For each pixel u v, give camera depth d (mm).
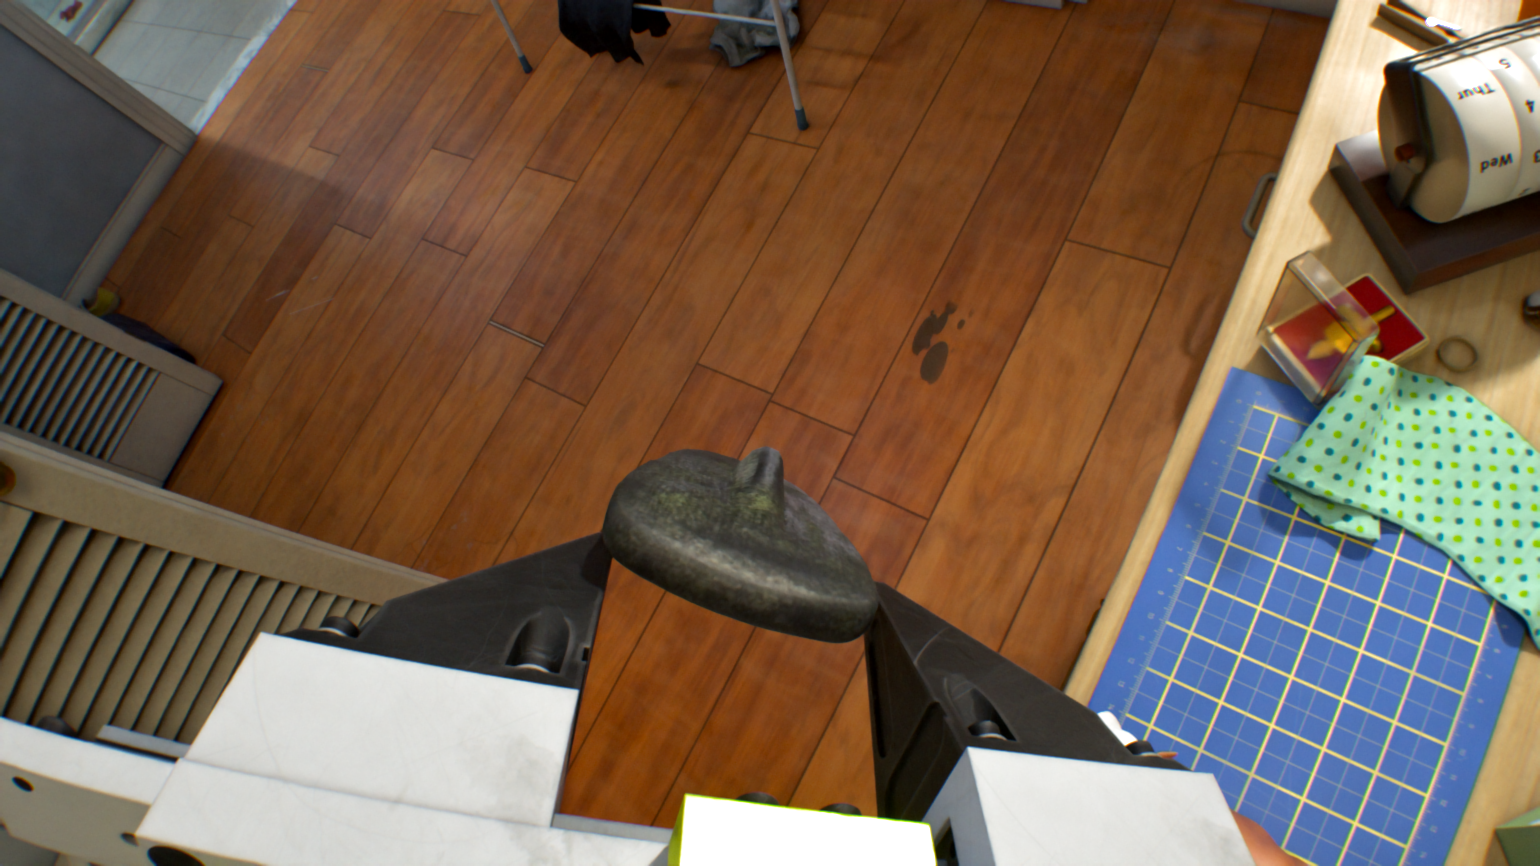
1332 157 453
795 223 1724
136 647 869
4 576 735
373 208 2257
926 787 127
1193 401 447
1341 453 386
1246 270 462
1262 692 382
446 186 2175
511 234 2013
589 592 141
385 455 1889
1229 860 109
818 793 1294
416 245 2128
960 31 1764
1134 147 1518
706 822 84
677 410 1654
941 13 1802
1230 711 384
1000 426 1413
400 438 1892
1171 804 115
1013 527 1343
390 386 1967
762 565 144
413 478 1832
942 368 1488
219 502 2045
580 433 1716
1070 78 1623
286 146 2565
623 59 1954
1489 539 365
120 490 802
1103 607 426
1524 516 363
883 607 166
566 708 105
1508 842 315
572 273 1893
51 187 2490
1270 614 393
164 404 2081
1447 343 408
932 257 1581
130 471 2051
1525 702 339
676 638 1474
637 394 1703
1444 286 419
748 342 1655
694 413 1637
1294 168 473
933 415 1462
